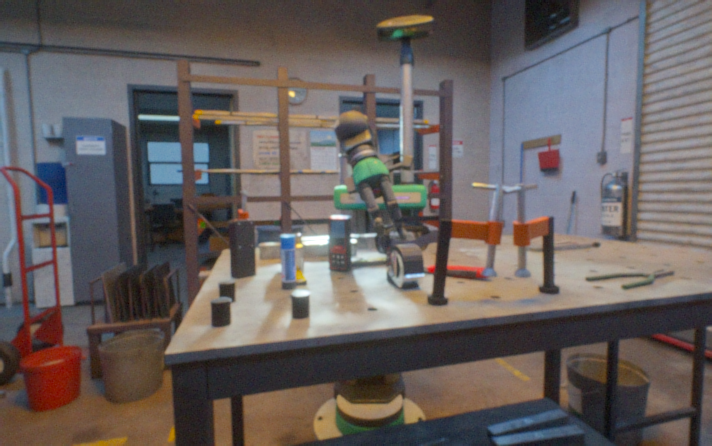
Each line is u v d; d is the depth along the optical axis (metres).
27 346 2.080
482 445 1.176
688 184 2.616
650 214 2.875
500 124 4.644
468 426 1.272
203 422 0.406
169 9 3.795
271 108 4.122
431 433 1.238
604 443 1.178
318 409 1.746
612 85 3.183
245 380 0.415
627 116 3.064
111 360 1.790
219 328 0.458
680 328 0.587
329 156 4.323
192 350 0.395
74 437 1.566
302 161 4.238
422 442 1.194
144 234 3.935
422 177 2.918
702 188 2.520
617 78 3.137
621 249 1.024
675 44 2.660
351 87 2.332
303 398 1.841
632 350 2.340
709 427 1.575
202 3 3.873
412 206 1.371
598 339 0.545
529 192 4.190
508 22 4.439
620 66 3.109
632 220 2.975
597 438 1.202
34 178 2.287
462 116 4.739
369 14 4.337
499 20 4.598
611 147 3.211
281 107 2.237
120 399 1.815
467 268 0.701
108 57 3.684
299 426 1.620
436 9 4.549
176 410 0.398
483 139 4.840
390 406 1.521
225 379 0.409
